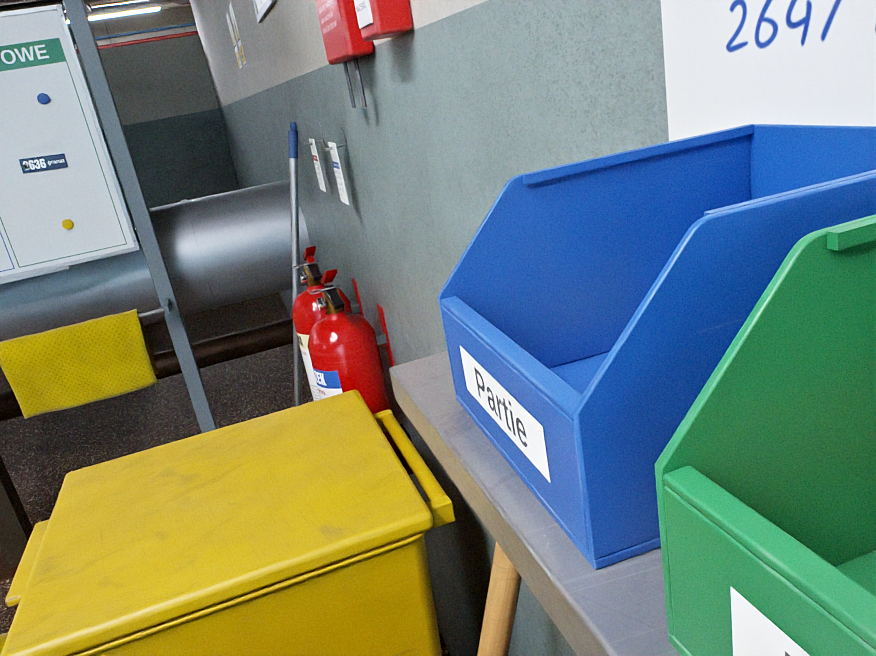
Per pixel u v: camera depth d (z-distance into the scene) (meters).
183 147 7.731
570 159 0.555
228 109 5.692
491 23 0.626
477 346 0.281
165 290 2.263
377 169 1.203
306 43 1.530
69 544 1.023
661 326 0.197
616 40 0.456
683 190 0.343
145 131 7.571
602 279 0.345
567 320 0.346
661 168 0.337
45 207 2.080
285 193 2.527
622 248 0.343
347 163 1.447
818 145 0.306
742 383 0.166
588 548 0.217
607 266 0.343
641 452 0.208
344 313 1.487
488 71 0.659
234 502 1.055
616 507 0.211
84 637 0.839
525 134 0.620
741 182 0.351
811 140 0.309
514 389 0.248
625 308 0.353
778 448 0.176
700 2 0.364
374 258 1.441
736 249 0.197
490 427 0.294
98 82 2.048
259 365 4.287
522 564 0.244
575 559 0.223
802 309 0.166
